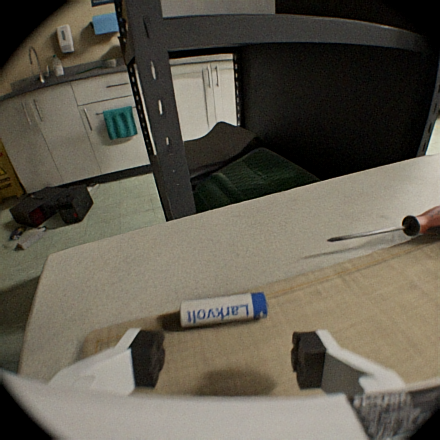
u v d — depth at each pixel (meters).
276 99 0.879
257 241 0.204
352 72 0.539
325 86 0.636
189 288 0.168
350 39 0.304
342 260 0.179
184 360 0.124
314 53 0.630
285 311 0.144
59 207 1.534
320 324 0.135
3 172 1.928
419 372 0.106
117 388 0.080
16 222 1.670
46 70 1.879
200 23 0.239
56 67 1.830
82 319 0.151
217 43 0.256
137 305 0.159
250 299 0.135
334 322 0.135
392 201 0.239
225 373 0.117
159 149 0.260
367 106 0.533
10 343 0.885
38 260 1.321
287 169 0.632
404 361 0.112
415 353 0.114
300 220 0.224
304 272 0.173
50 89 1.546
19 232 1.528
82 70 1.982
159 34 0.201
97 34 1.887
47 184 1.886
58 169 1.861
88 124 1.775
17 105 1.504
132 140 1.967
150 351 0.086
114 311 0.156
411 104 0.433
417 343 0.119
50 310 0.158
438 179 0.273
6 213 1.833
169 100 0.237
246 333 0.134
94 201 1.855
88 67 1.988
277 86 0.847
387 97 0.477
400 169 0.299
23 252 1.390
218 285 0.168
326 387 0.085
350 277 0.161
